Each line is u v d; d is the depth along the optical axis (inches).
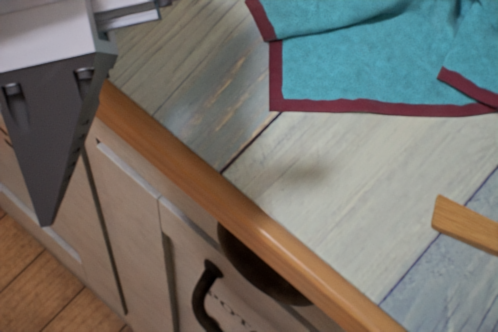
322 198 21.75
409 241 21.38
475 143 22.42
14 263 57.93
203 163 22.17
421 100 22.75
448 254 21.27
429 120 22.64
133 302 48.24
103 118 23.64
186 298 40.76
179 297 41.59
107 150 32.63
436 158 22.23
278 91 22.76
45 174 15.43
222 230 26.76
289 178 21.93
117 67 23.00
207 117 22.52
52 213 15.68
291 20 23.05
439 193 21.87
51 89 14.90
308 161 22.12
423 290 20.92
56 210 15.81
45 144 15.24
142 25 23.51
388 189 21.88
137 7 15.13
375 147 22.31
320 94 22.76
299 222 21.49
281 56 23.16
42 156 15.32
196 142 22.24
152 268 39.74
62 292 57.26
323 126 22.50
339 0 23.33
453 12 23.21
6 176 50.60
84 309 56.87
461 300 20.85
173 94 22.74
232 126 22.44
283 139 22.33
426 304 20.79
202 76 22.96
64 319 56.59
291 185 21.86
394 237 21.41
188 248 33.52
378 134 22.45
